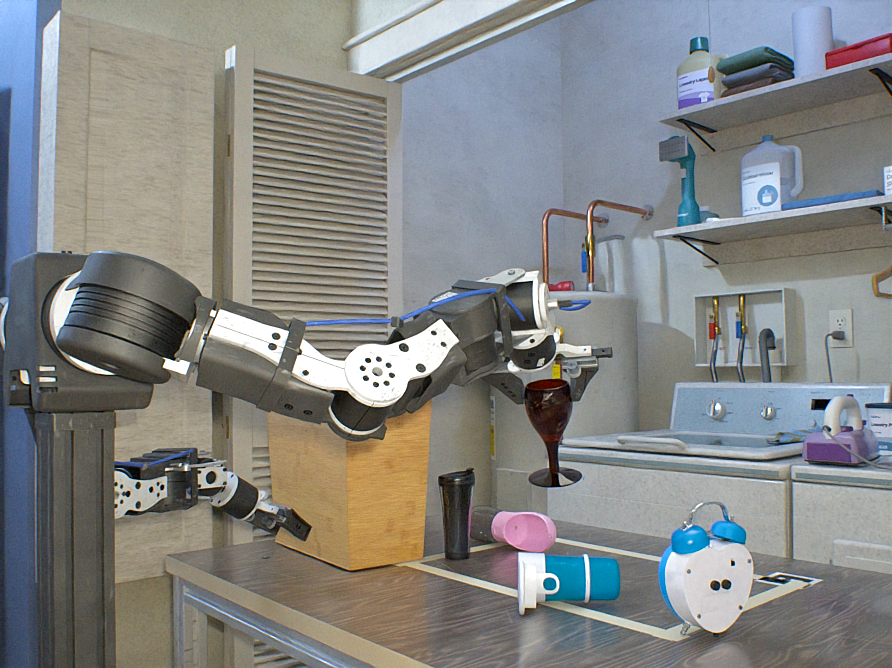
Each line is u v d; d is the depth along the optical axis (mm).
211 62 2148
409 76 2450
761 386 2444
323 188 2336
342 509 1383
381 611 1141
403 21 2382
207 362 702
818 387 2312
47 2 2006
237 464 2140
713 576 1003
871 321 2361
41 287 768
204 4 2287
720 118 2595
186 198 2093
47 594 802
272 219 2235
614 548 1535
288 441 1544
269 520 1246
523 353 919
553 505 2237
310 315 2298
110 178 1966
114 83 1979
